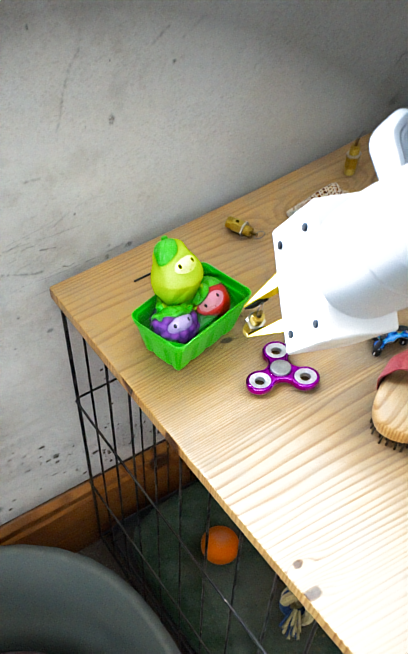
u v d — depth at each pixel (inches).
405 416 26.06
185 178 35.08
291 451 27.40
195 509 51.93
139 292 33.22
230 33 31.23
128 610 40.96
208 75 31.97
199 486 53.07
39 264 33.92
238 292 30.25
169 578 48.85
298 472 26.82
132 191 33.90
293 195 36.26
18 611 46.88
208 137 34.18
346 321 19.09
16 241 32.38
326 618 23.51
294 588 24.43
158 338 28.88
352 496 26.06
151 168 33.60
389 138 17.83
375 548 24.82
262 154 36.73
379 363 29.58
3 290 33.86
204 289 29.56
